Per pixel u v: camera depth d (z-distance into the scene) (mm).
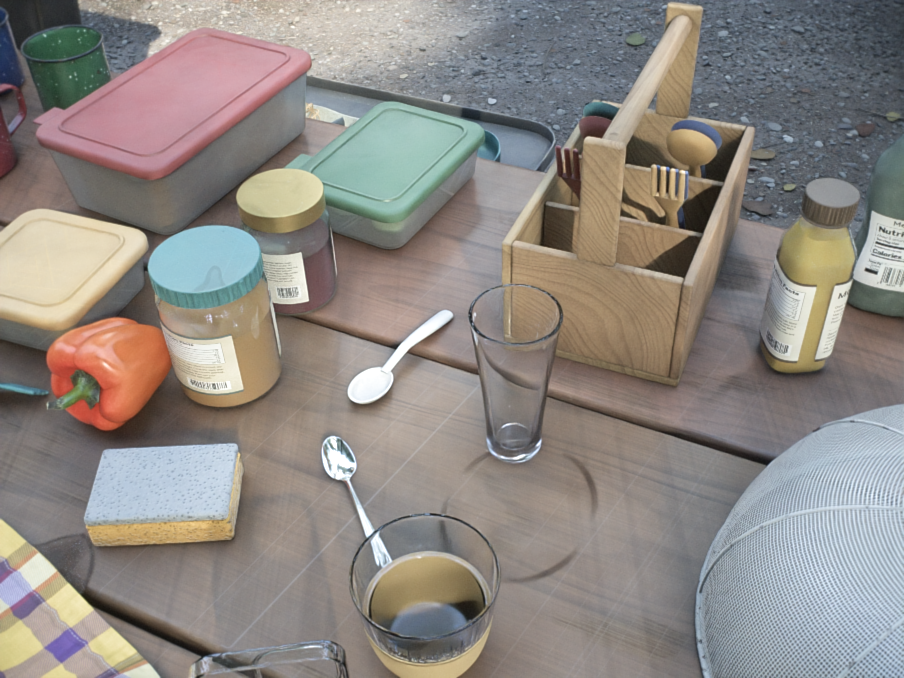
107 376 773
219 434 812
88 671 653
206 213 1037
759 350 865
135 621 702
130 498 724
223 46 1115
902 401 816
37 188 1080
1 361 882
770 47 3202
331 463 782
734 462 775
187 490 728
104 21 3481
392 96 1778
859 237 870
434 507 751
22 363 880
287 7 3525
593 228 768
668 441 792
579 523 737
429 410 824
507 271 828
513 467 777
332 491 765
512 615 682
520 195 1045
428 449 793
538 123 1685
